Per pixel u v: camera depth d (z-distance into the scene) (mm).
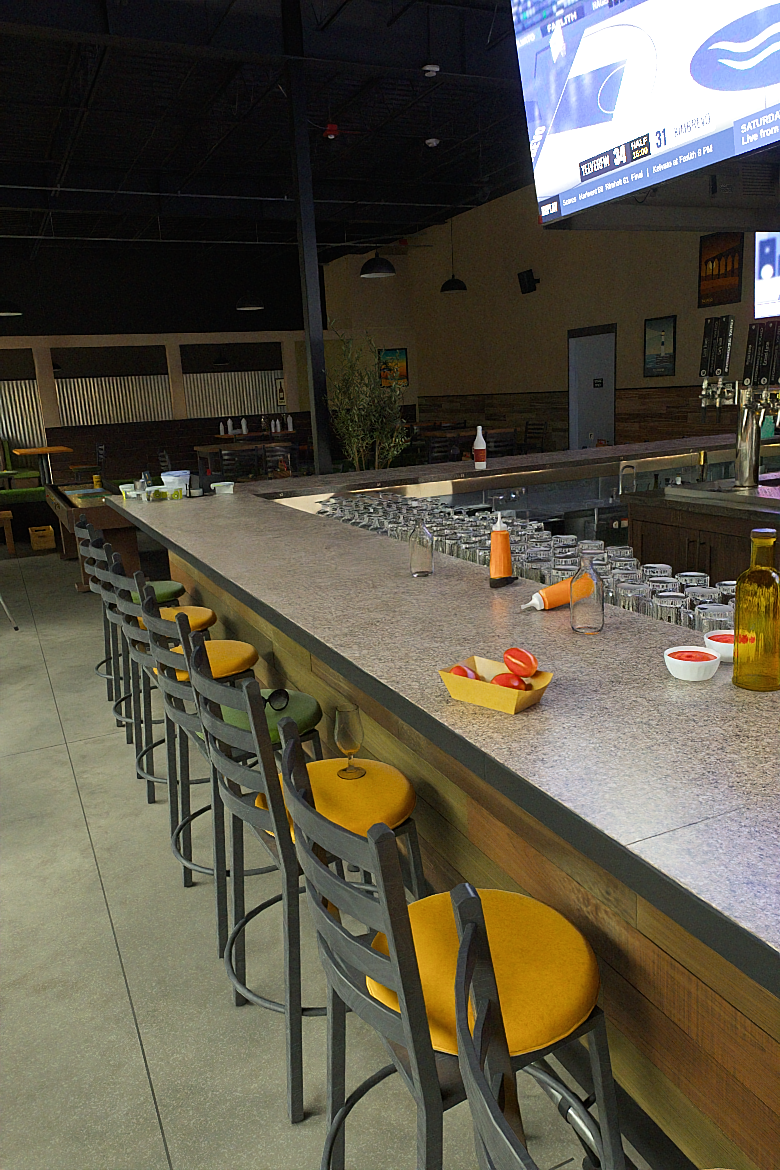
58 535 10915
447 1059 1351
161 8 6674
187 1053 2225
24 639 6267
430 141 9711
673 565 4263
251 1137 1969
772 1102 1314
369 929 2508
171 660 2451
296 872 1897
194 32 6797
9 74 8770
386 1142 1935
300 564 2916
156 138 11008
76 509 7201
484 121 11138
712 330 4198
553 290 12107
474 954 974
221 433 14250
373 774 2220
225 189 12946
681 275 9945
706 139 3228
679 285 9992
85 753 4152
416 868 2092
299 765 1547
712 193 4626
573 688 1604
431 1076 1247
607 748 1338
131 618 3396
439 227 14695
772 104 2958
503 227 12996
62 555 9317
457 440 10528
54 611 7070
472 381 14408
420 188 14158
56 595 7666
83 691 5051
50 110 9820
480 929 987
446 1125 1968
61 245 15436
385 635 2017
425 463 6607
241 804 1942
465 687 1551
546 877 1806
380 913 1199
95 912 2856
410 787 2153
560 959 1481
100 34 6454
